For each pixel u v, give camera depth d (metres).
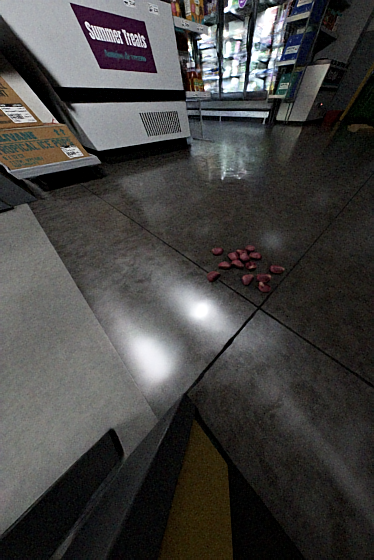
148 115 1.082
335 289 0.370
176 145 1.415
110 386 0.249
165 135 1.252
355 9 2.150
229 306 0.343
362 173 0.939
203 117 3.871
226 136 2.007
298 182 0.852
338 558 0.153
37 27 0.627
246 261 0.422
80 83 0.793
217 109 3.445
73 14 0.659
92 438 0.211
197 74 1.210
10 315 0.337
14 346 0.293
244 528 0.136
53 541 0.118
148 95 1.003
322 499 0.176
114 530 0.085
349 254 0.452
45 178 0.963
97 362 0.273
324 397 0.236
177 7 0.946
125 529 0.085
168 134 1.263
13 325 0.321
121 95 0.918
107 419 0.223
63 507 0.134
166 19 0.845
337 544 0.158
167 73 1.001
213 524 0.120
